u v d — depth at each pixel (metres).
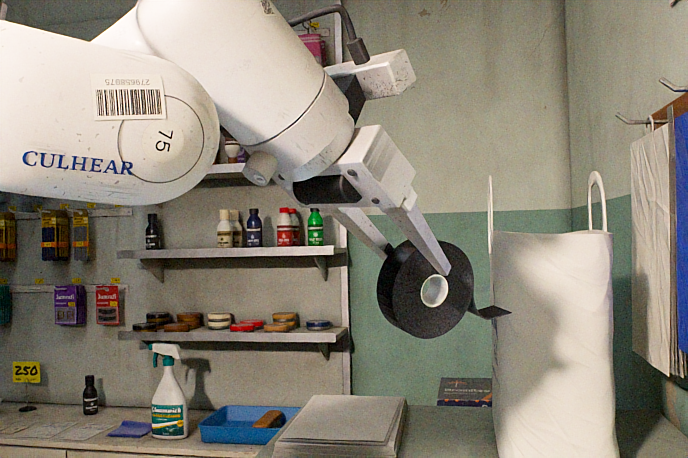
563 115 1.855
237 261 2.032
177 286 2.073
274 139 0.390
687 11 0.849
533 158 1.871
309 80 0.384
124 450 1.704
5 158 0.266
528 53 1.876
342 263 1.959
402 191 0.429
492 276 0.930
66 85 0.268
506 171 1.887
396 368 1.949
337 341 1.964
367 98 0.455
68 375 2.153
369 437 0.850
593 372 0.723
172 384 1.758
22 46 0.259
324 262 1.946
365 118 1.974
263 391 2.011
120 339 1.908
